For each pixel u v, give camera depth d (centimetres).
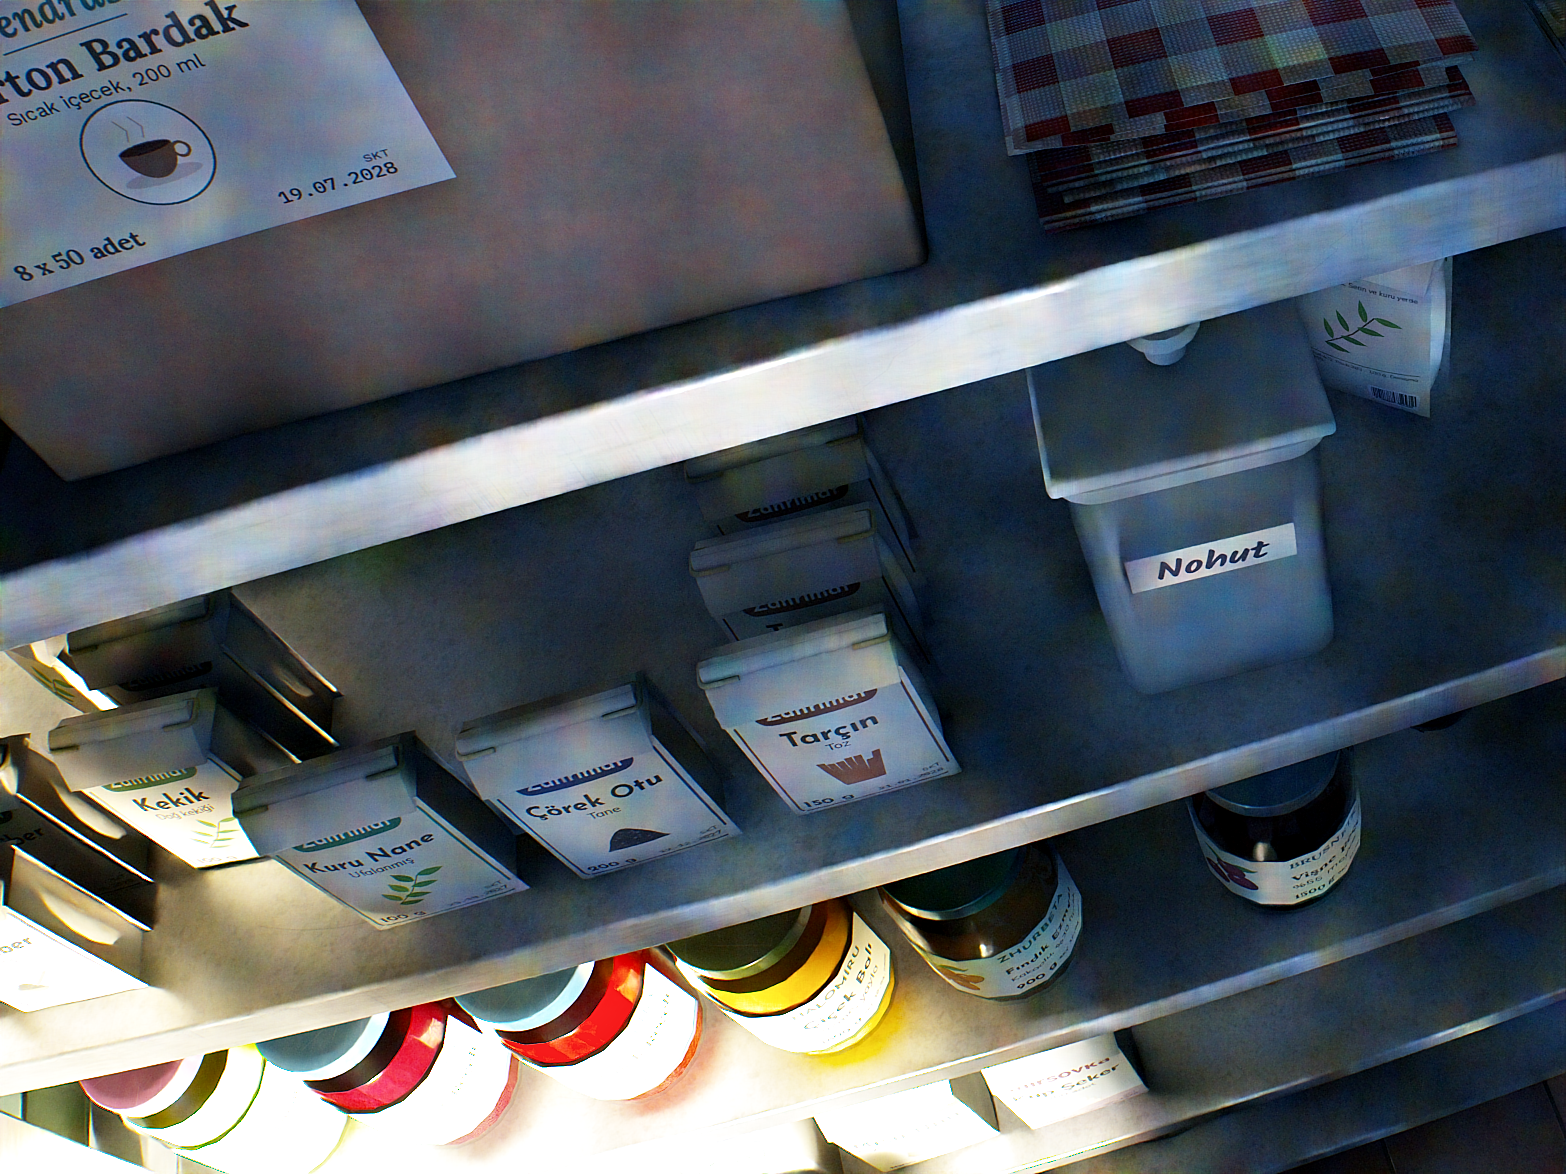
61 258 34.8
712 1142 94.3
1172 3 48.7
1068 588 79.1
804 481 69.6
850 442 69.9
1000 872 85.8
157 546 39.9
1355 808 96.9
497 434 42.1
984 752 73.1
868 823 70.7
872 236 44.4
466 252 39.8
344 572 79.0
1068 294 46.1
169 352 38.4
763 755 65.3
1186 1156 154.2
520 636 76.7
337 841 59.0
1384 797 108.2
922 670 70.4
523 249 40.4
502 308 41.7
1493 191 49.1
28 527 39.6
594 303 42.7
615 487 83.0
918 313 44.9
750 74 38.8
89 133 32.6
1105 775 72.5
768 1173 111.8
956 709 74.6
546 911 67.1
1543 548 80.6
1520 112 50.4
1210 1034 130.1
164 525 39.8
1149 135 45.1
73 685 65.1
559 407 42.7
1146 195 46.8
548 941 66.2
